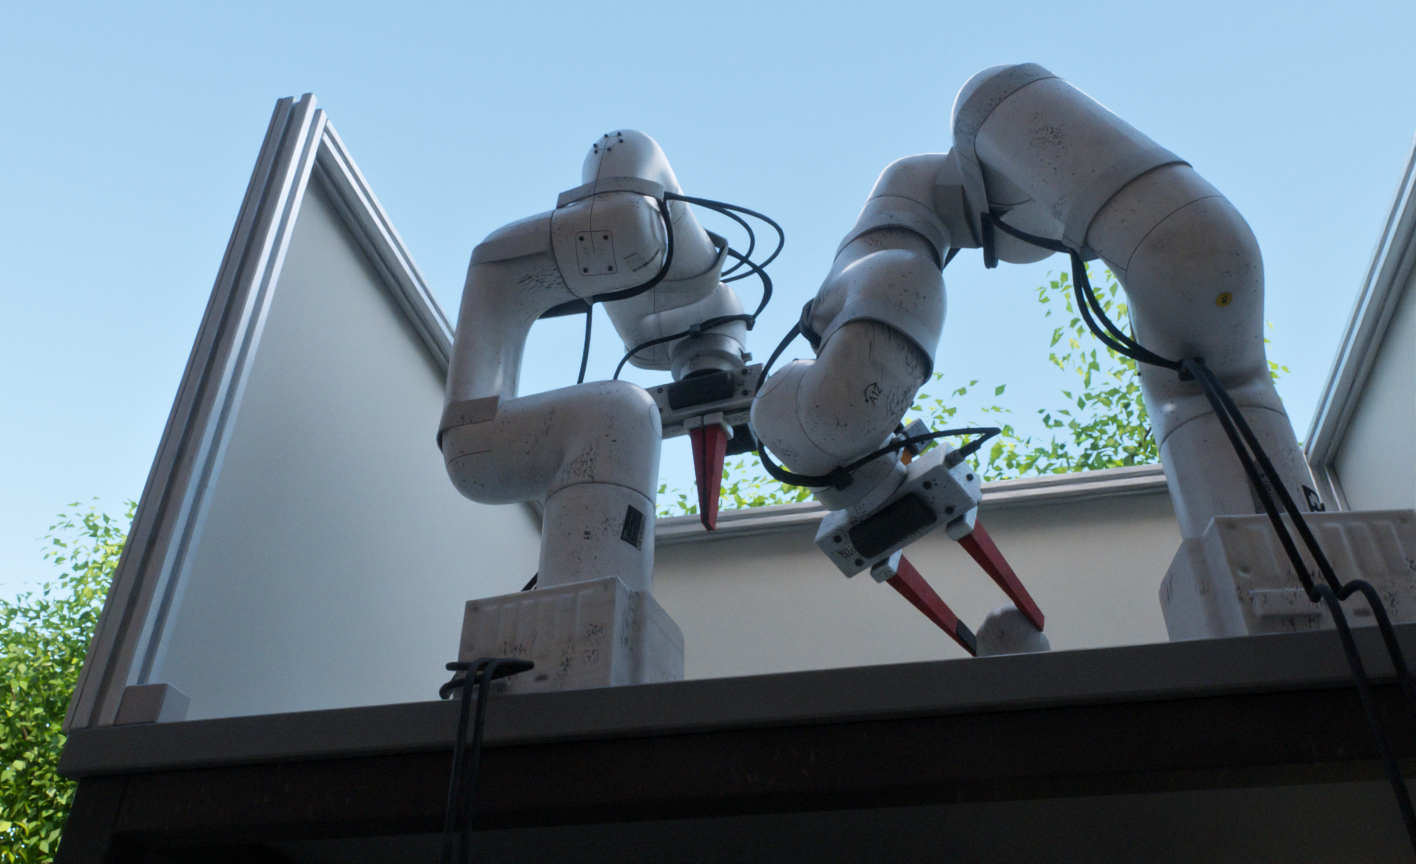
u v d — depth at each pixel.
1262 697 0.559
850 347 0.801
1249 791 0.682
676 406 1.122
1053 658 0.583
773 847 0.794
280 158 1.003
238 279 0.919
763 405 0.849
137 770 0.678
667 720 0.612
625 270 0.947
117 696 0.704
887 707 0.588
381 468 1.149
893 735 0.589
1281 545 0.606
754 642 1.536
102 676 0.717
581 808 0.611
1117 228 0.701
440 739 0.636
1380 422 1.297
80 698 0.709
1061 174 0.737
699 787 0.597
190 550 0.788
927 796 0.587
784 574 1.584
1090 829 0.749
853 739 0.593
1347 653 0.507
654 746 0.616
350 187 1.096
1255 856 0.795
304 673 0.964
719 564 1.617
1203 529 0.682
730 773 0.598
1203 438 0.704
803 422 0.813
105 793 0.678
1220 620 0.609
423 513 1.233
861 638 1.504
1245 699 0.560
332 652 1.013
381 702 1.090
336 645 1.021
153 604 0.744
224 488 0.885
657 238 0.947
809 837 0.773
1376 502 1.338
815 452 0.828
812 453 0.832
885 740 0.589
